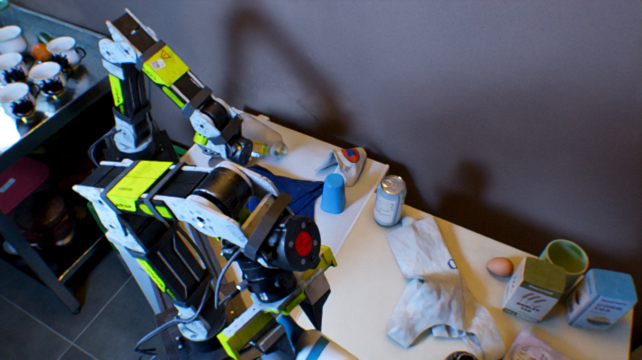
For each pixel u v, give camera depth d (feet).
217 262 3.562
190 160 4.415
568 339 3.006
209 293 2.735
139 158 4.040
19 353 5.964
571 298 3.066
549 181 3.893
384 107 4.220
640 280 4.135
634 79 3.013
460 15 3.297
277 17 4.106
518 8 3.071
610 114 3.251
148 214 1.906
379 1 3.527
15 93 4.735
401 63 3.812
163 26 4.924
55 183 7.048
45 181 6.469
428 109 3.997
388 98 4.127
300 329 2.074
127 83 3.376
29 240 5.807
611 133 3.342
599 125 3.346
